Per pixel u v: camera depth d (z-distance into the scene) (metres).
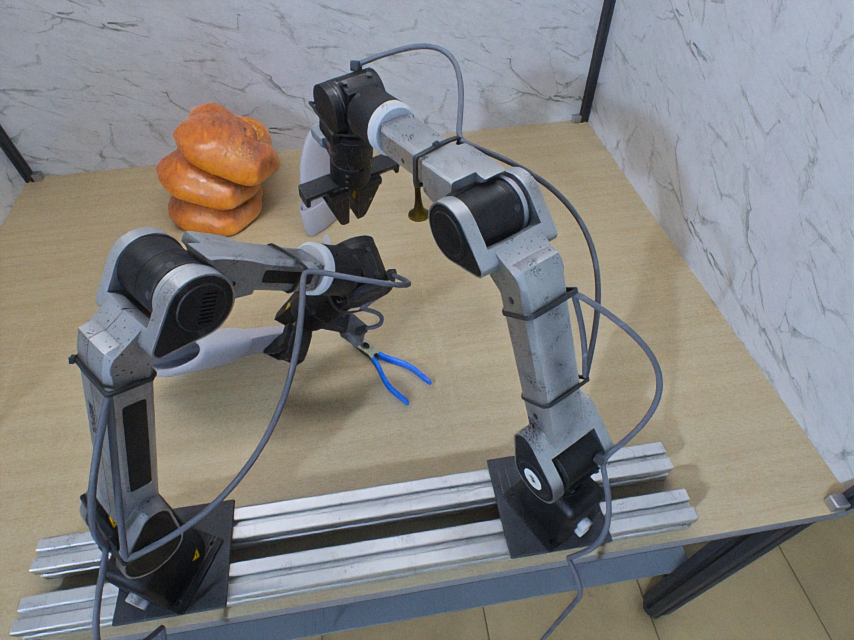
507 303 0.480
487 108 1.308
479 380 0.850
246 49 1.121
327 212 1.087
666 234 1.067
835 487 0.719
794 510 0.700
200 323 0.423
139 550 0.487
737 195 0.848
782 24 0.716
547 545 0.633
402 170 1.242
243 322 0.946
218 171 0.999
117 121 1.195
